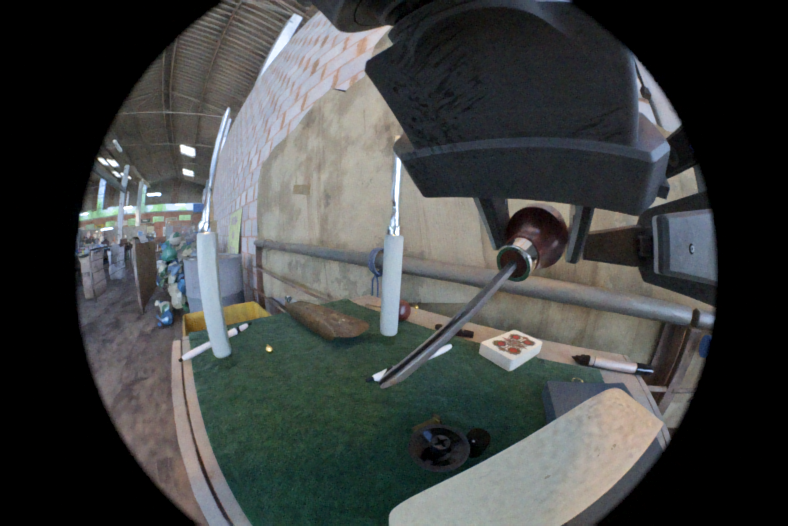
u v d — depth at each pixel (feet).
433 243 1.709
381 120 1.891
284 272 3.472
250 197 5.465
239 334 0.798
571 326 1.118
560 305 1.169
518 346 0.797
